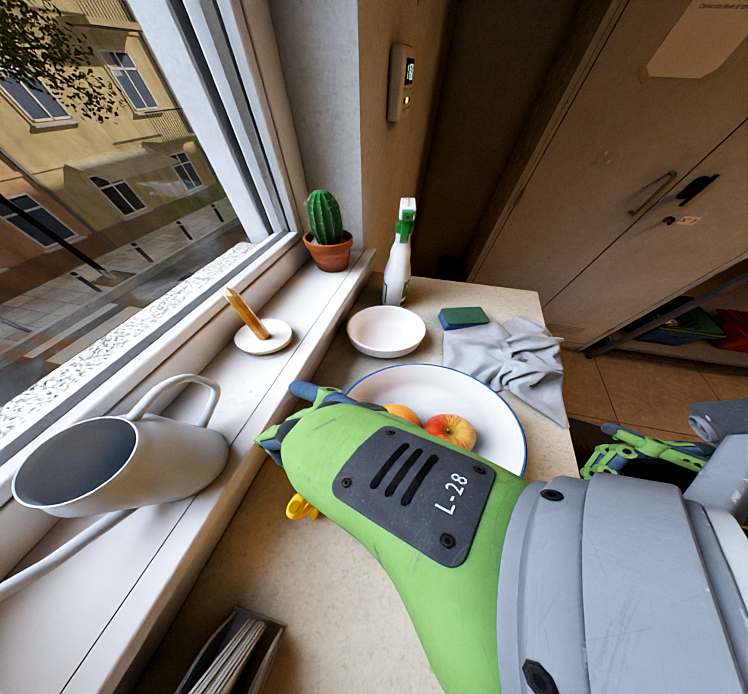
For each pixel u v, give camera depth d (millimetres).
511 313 583
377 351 438
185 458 193
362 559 287
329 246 416
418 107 659
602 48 557
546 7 747
